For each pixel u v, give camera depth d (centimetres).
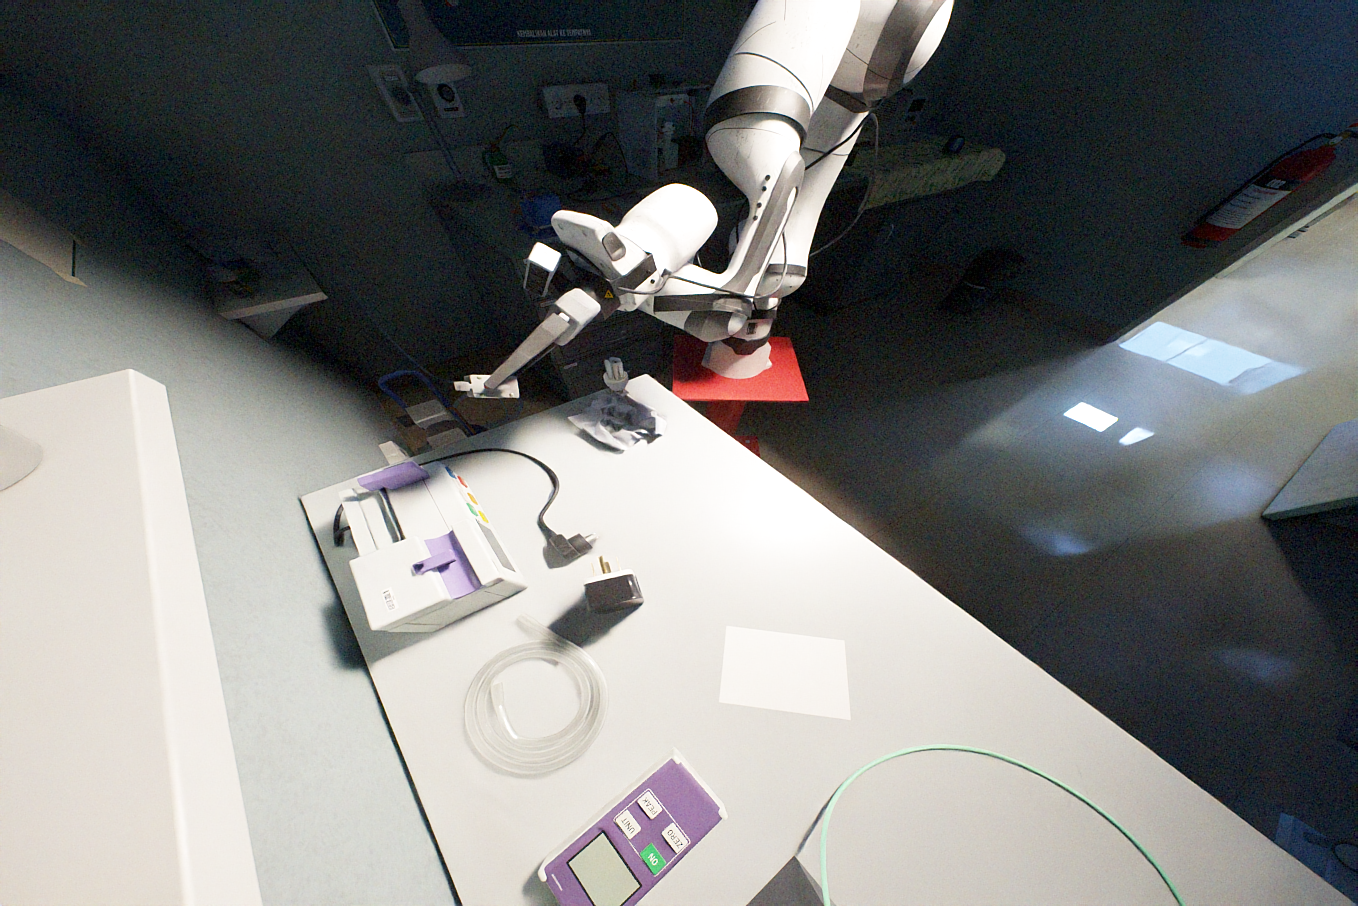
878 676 45.3
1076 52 175.3
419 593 39.6
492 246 113.4
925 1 36.3
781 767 39.9
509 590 47.5
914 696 44.1
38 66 82.5
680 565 53.3
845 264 206.5
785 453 169.6
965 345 223.1
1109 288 215.0
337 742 35.8
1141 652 121.6
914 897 34.4
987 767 40.2
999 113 204.3
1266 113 152.1
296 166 113.2
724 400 94.3
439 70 92.0
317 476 70.8
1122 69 169.4
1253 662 120.5
